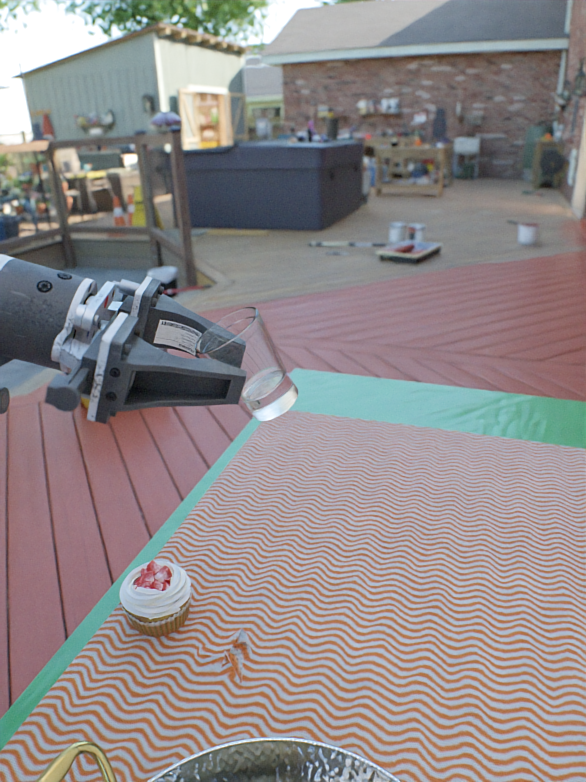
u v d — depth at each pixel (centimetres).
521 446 76.9
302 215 648.2
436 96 1184.4
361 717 42.2
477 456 75.1
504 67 1115.9
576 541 59.1
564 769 37.6
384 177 1118.1
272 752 37.4
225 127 1257.3
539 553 57.6
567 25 1033.6
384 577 55.7
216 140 1346.4
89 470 208.1
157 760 39.5
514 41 1062.2
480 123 1175.6
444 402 90.0
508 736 40.2
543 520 62.4
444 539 60.5
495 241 572.7
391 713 42.4
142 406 27.8
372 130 1260.6
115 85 1020.6
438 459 74.9
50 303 28.6
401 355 299.9
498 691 43.6
